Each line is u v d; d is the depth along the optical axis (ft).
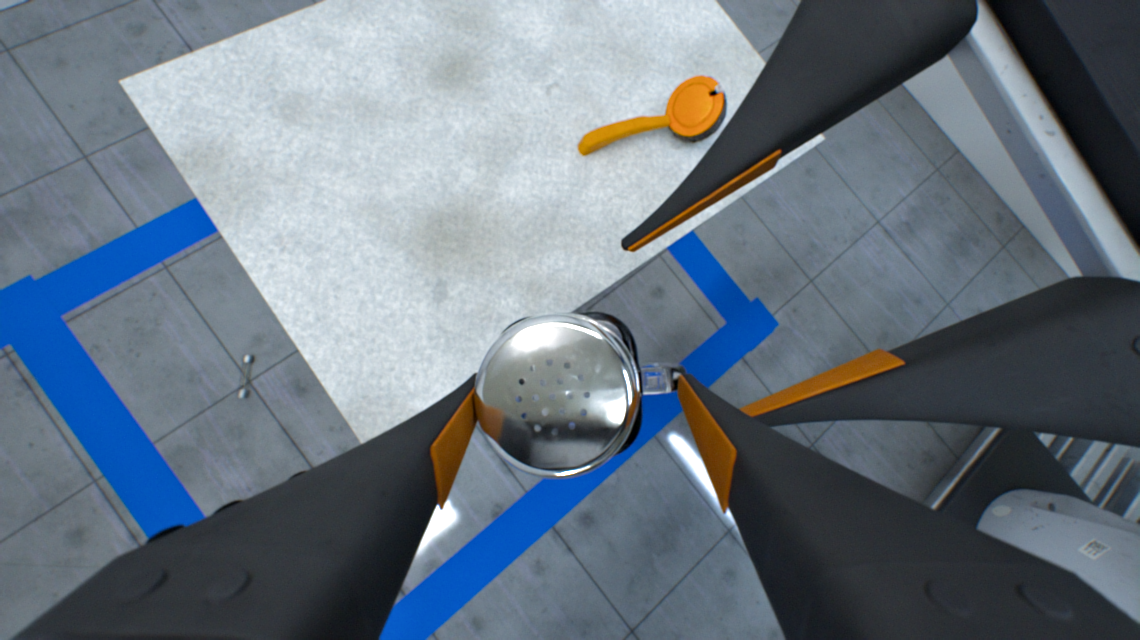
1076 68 0.266
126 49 1.085
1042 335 0.298
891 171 1.421
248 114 1.094
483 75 1.227
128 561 0.188
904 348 0.369
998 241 1.440
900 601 0.167
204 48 1.108
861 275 1.322
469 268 1.112
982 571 0.179
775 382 1.205
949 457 1.251
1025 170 0.321
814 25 0.319
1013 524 1.027
